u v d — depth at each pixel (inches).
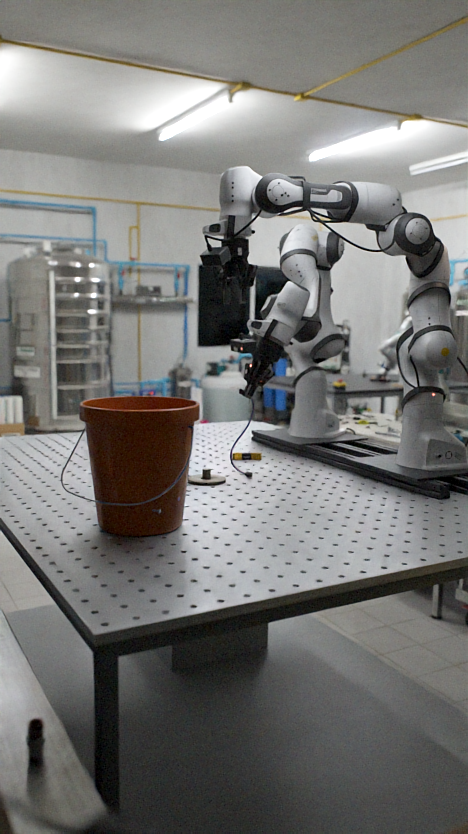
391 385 232.75
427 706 84.88
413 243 74.65
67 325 239.07
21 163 263.58
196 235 299.96
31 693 43.84
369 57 162.59
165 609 45.43
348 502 72.04
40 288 236.57
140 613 44.77
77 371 242.44
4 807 32.71
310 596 49.18
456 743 77.60
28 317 239.12
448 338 76.02
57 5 137.30
